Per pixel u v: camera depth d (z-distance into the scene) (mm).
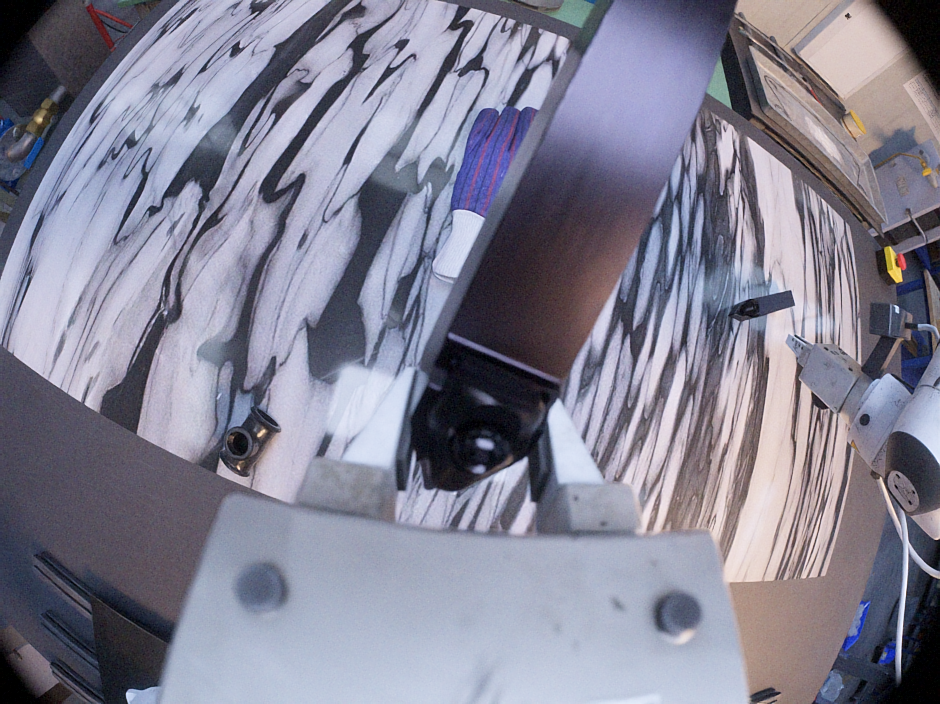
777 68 649
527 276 73
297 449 376
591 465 75
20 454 305
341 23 457
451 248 408
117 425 347
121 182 379
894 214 790
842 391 287
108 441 341
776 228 519
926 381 159
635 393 435
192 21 427
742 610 422
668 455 431
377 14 468
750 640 418
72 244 357
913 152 626
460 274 91
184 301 377
